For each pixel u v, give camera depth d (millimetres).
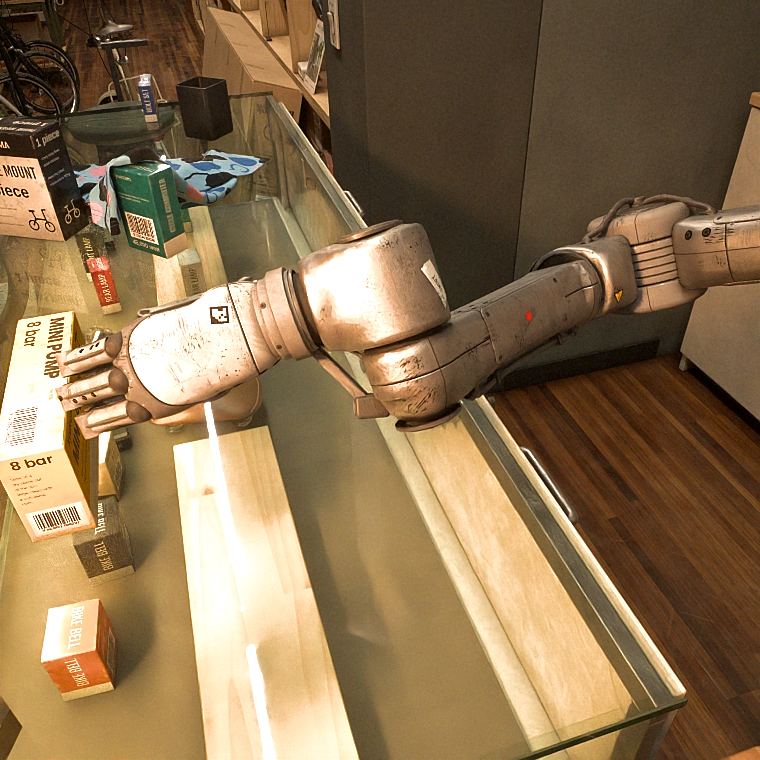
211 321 463
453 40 1578
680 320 2348
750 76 1870
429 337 468
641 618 1610
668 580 1690
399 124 1655
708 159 1990
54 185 943
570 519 634
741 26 1775
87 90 5275
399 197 1767
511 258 1985
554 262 647
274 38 3011
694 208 654
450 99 1657
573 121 1789
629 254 640
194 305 468
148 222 910
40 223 971
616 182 1940
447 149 1729
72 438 541
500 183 1831
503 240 1940
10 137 898
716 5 1721
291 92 2431
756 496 1898
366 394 517
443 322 469
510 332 538
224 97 1294
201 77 1309
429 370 467
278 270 476
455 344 487
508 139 1763
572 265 608
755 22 1780
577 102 1761
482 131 1729
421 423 509
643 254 646
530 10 1591
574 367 2315
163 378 454
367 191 1749
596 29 1664
